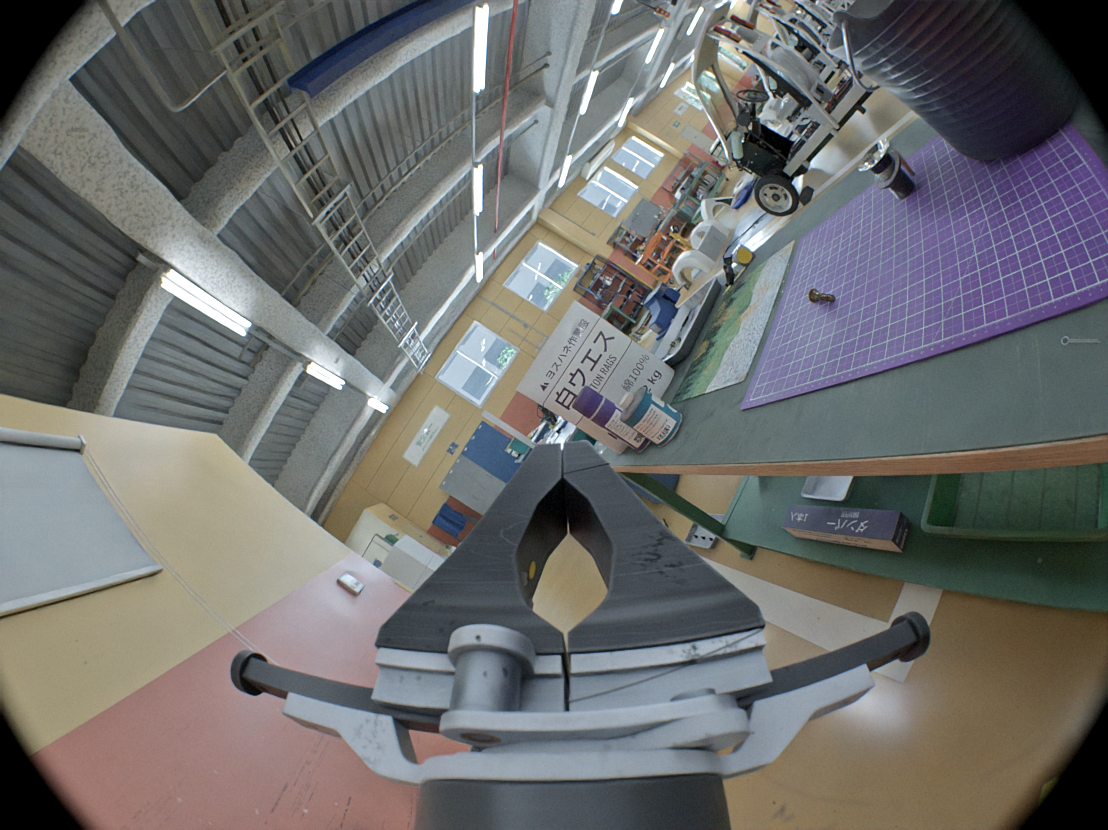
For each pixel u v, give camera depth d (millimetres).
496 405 9304
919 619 57
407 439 8866
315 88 1559
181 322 2856
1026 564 297
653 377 1015
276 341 4714
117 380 1843
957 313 222
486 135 5657
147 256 1966
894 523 628
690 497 2168
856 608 798
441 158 5470
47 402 1395
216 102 1721
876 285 366
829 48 255
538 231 10072
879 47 168
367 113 3527
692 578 80
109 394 1805
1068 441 89
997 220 176
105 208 954
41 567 304
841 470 330
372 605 1615
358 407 7393
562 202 10322
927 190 300
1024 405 133
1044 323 121
